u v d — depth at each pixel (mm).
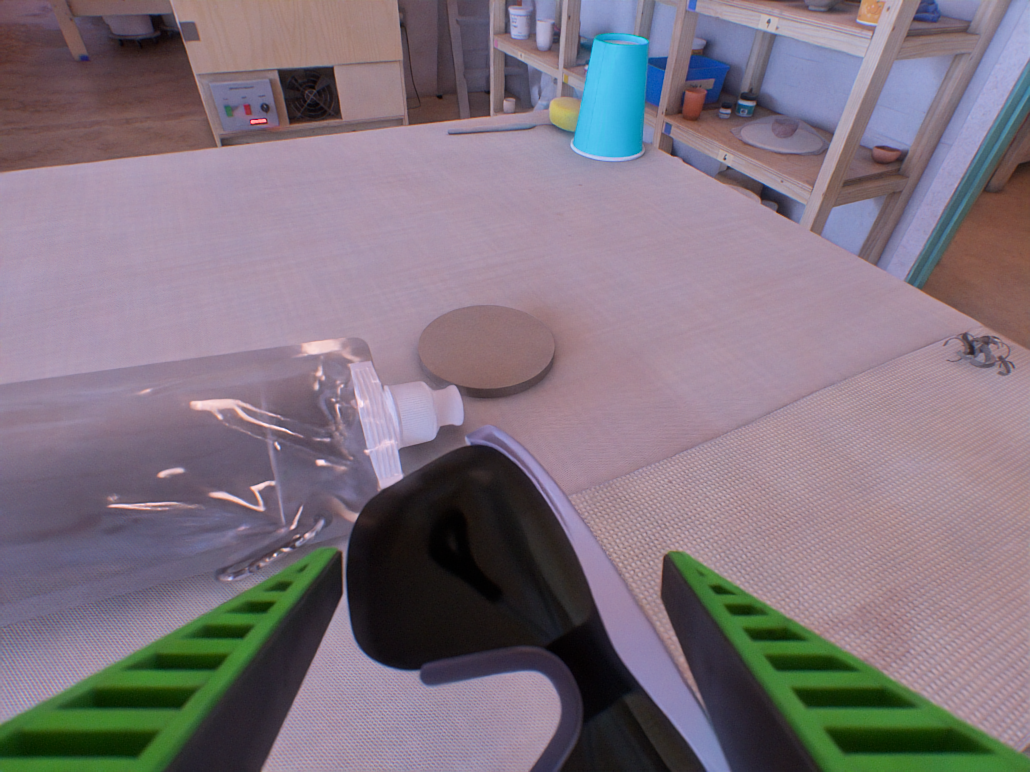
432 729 209
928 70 1577
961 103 1531
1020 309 1970
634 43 628
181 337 374
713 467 306
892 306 444
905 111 1658
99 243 459
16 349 357
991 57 1446
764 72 2018
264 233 485
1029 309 1973
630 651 105
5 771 60
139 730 67
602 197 573
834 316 429
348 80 2779
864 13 1338
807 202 1544
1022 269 2191
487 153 650
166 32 4511
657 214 549
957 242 2342
